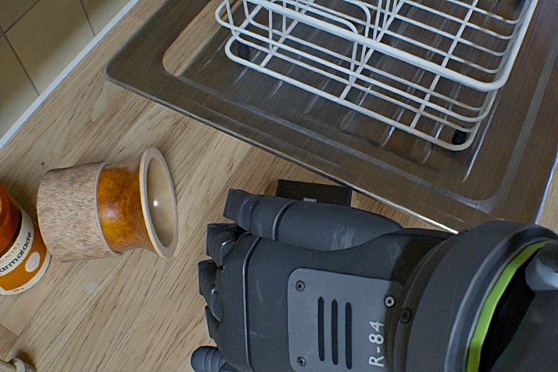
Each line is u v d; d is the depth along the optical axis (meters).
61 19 0.570
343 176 0.542
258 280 0.179
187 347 0.462
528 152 0.561
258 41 0.642
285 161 0.555
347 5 0.675
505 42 0.648
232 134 0.569
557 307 0.110
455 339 0.121
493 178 0.553
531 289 0.121
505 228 0.137
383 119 0.555
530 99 0.605
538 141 0.568
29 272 0.467
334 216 0.175
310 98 0.598
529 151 0.562
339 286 0.162
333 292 0.162
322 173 0.545
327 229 0.173
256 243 0.185
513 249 0.131
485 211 0.527
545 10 0.679
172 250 0.485
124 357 0.456
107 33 0.644
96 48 0.631
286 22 0.658
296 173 0.548
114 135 0.569
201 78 0.614
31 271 0.469
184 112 0.582
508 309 0.121
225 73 0.617
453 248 0.136
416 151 0.568
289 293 0.171
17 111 0.566
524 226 0.137
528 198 0.534
